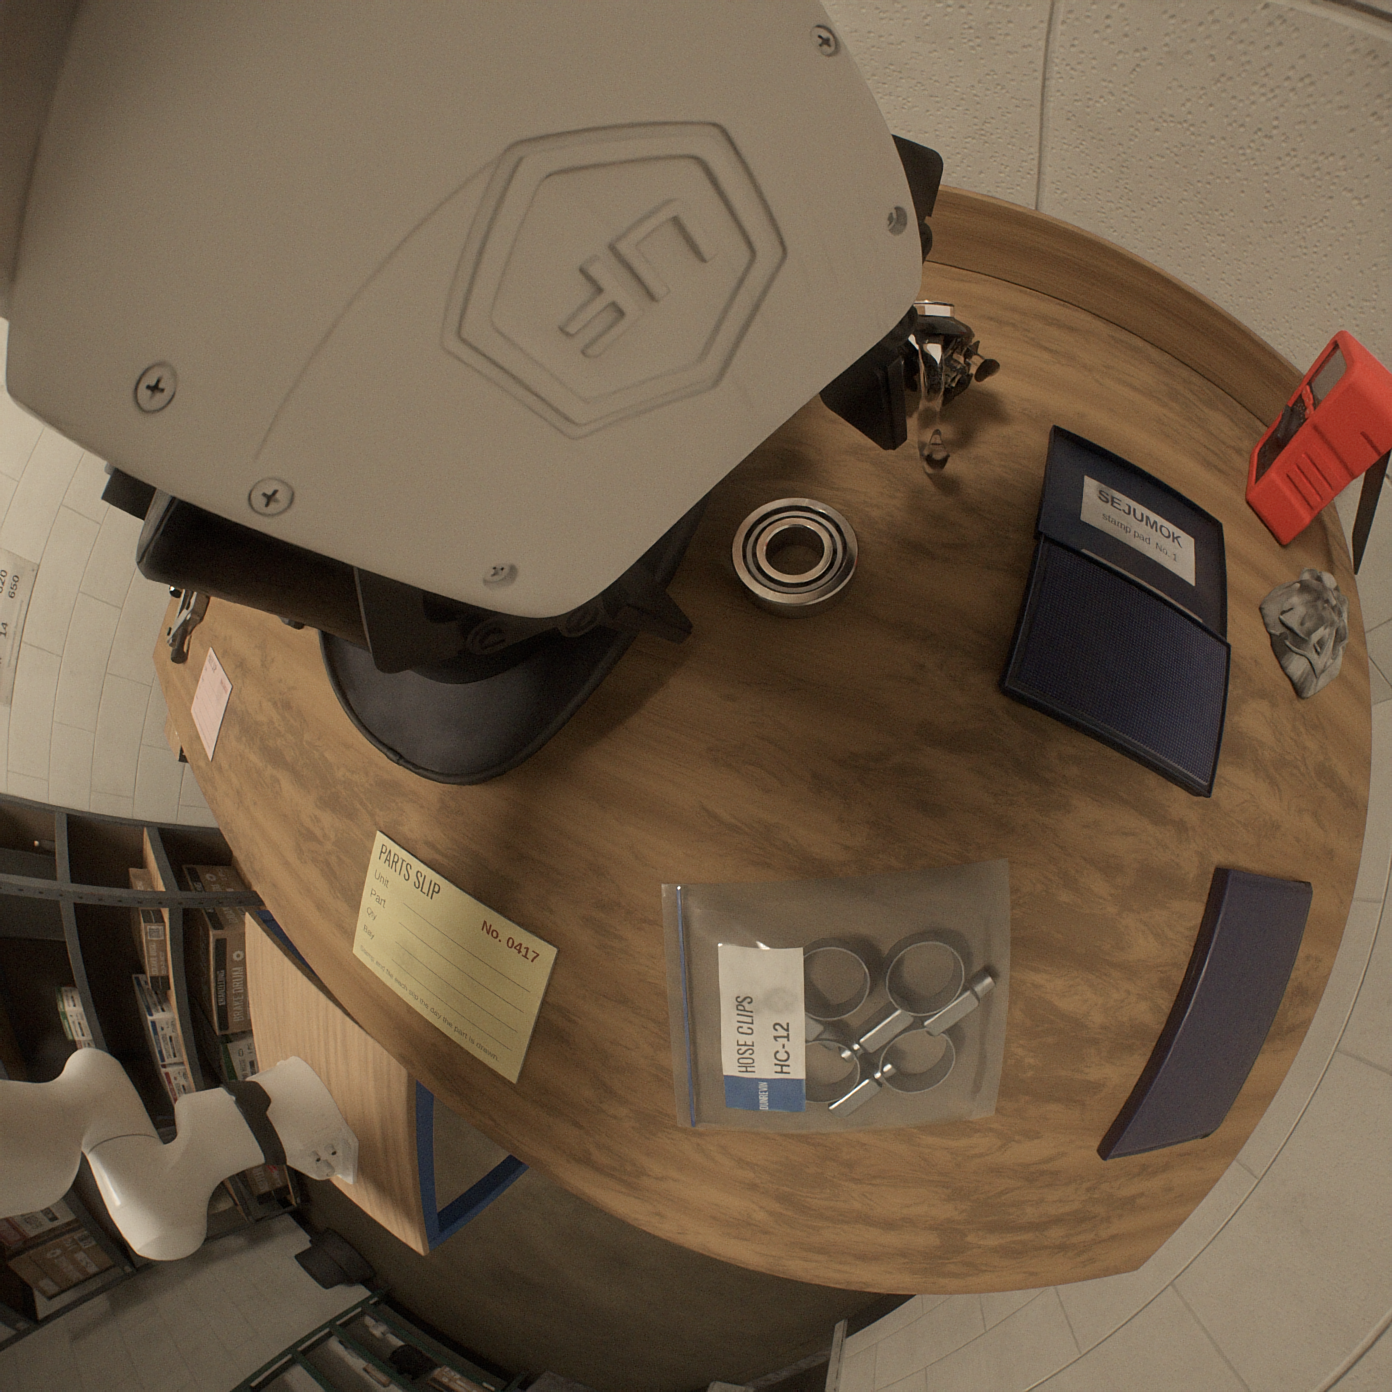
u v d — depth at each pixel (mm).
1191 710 119
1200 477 135
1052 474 161
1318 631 77
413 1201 295
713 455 67
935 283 200
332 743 244
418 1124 334
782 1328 528
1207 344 106
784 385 61
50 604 358
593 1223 779
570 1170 156
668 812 180
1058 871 137
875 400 98
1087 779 139
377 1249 875
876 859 157
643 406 53
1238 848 108
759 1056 136
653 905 174
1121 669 132
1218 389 129
